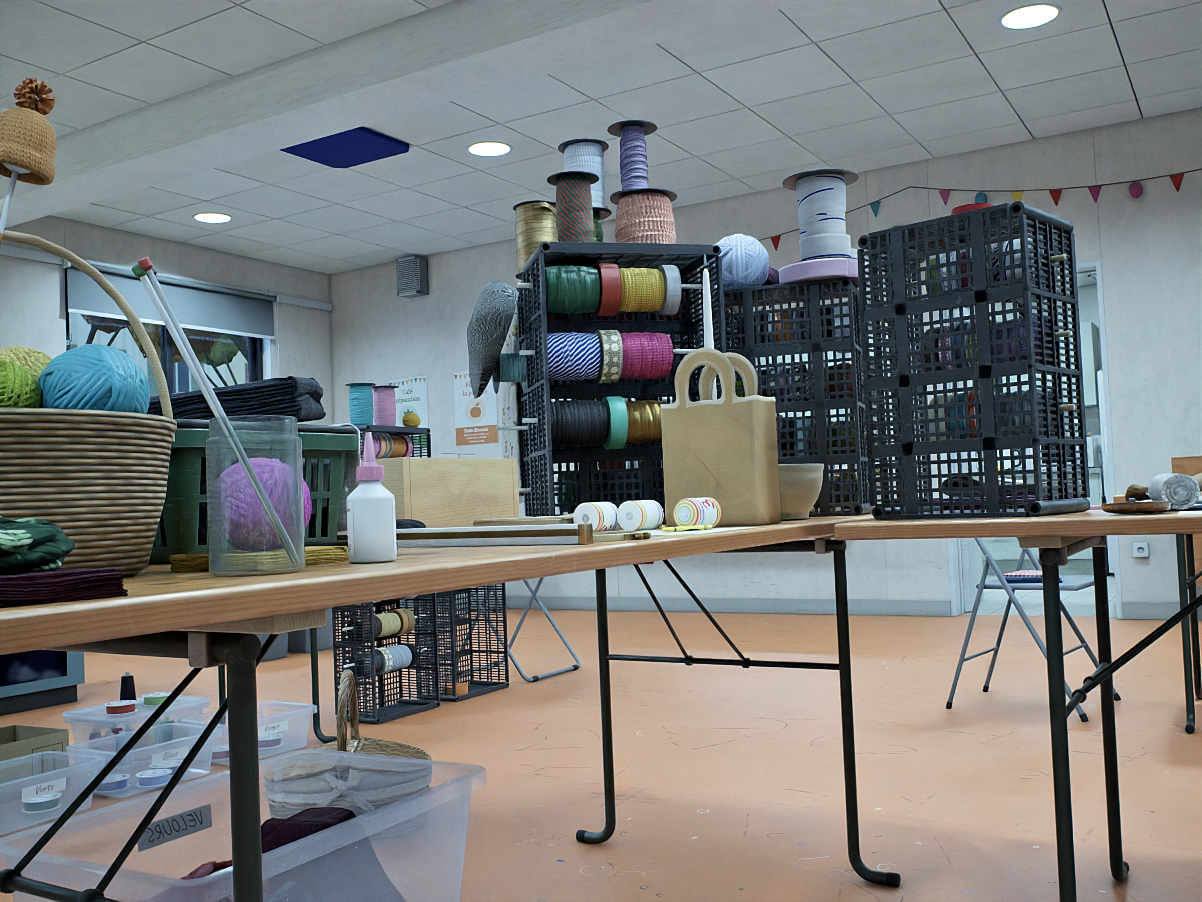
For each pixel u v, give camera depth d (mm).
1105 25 5026
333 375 9605
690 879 2341
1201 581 5908
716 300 2285
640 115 5978
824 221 2344
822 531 1936
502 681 5070
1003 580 3876
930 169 6975
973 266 1790
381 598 970
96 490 958
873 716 3942
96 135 5739
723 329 2263
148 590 826
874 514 1921
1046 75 5622
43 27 4596
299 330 9306
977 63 5426
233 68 5112
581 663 5531
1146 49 5327
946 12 4834
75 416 935
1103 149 6456
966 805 2795
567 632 6868
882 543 7100
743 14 4193
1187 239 6224
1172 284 6260
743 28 4911
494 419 8699
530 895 2284
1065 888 1676
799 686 4616
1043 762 3189
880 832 2606
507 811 2919
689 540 1490
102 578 760
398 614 4427
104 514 970
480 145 6357
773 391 2415
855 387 2299
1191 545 3972
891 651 5495
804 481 2093
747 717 4020
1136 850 2397
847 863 2399
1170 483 1679
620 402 2270
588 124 6087
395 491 1867
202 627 945
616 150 6562
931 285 1905
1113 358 6414
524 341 2525
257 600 850
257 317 8867
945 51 5261
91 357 983
